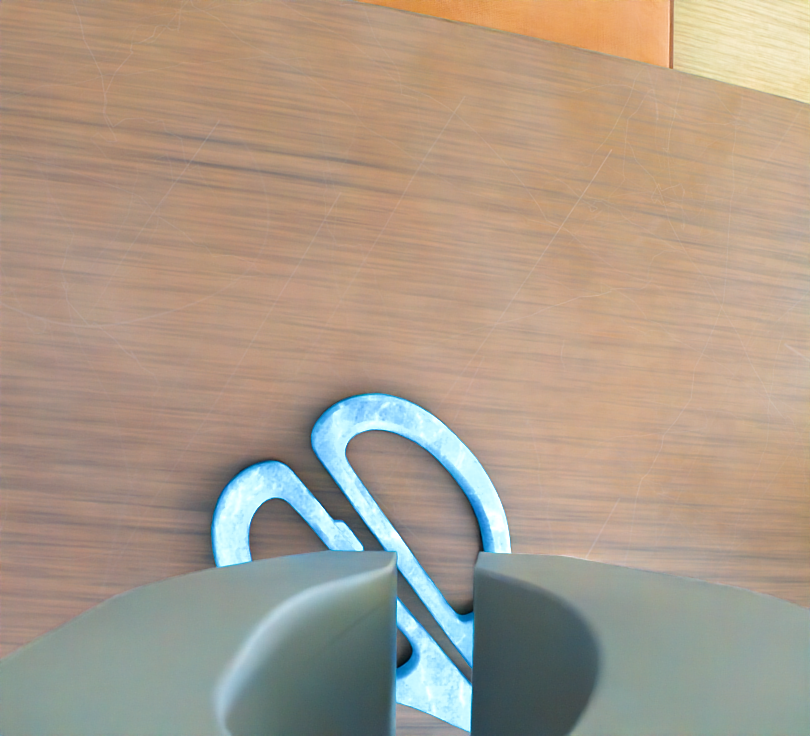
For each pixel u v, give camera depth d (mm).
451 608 155
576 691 55
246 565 80
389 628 81
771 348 173
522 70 159
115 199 143
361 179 153
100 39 142
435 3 426
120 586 145
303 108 150
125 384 144
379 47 153
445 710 153
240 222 148
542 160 160
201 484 147
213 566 148
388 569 80
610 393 165
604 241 164
